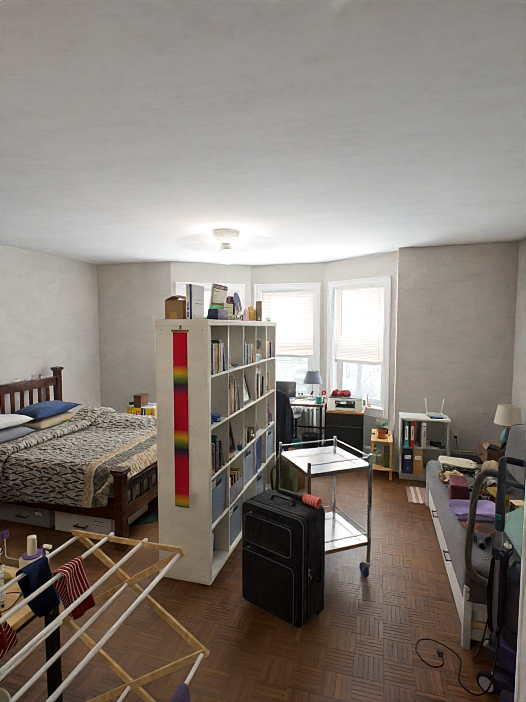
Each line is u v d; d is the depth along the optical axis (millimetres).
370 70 1477
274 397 4420
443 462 3676
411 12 1202
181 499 2785
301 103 1699
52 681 1647
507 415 4012
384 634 2353
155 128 1917
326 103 1698
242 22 1244
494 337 4616
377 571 2959
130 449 3788
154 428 4529
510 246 4512
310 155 2218
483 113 1773
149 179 2588
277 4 1173
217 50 1371
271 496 2621
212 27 1265
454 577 2642
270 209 3252
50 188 2759
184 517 2798
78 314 5855
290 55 1396
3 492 3506
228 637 2329
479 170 2425
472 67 1457
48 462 3458
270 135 1986
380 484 4587
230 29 1273
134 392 6187
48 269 5308
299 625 2345
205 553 2773
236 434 3433
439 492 3256
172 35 1300
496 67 1457
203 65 1451
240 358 3378
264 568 2425
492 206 3154
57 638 1655
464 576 2239
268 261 5887
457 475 3233
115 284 6149
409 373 4890
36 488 3409
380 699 1942
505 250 4528
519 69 1467
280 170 2434
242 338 3361
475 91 1607
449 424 4533
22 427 4249
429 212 3326
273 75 1508
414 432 4627
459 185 2685
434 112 1767
